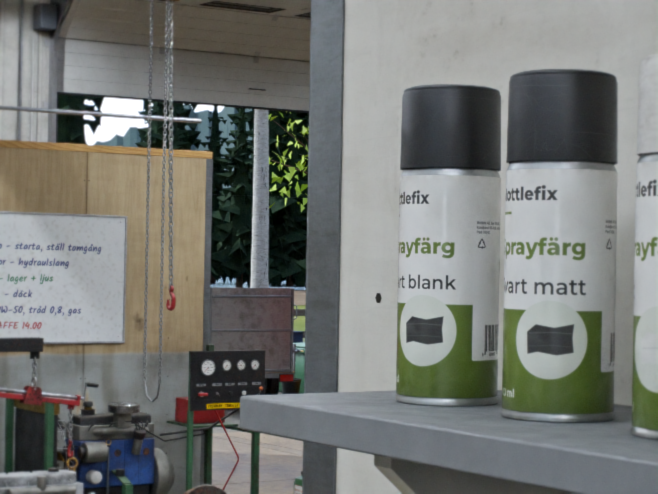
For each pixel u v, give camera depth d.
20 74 15.623
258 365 10.077
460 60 1.196
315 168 1.354
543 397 0.919
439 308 1.009
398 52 1.262
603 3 1.069
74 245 10.230
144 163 10.508
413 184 1.020
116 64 16.162
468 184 1.010
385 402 1.028
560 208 0.918
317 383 1.344
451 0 1.207
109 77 16.120
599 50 1.071
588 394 0.919
